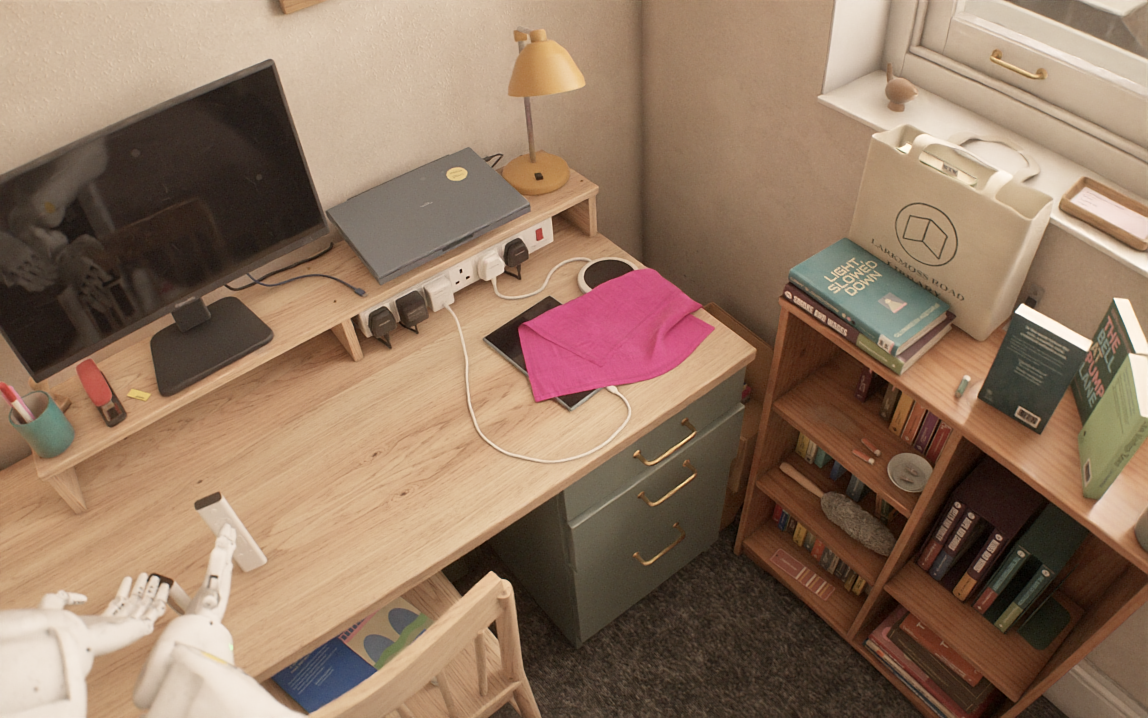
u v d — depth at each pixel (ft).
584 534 4.365
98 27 3.308
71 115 3.446
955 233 3.658
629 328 4.633
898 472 4.329
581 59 5.347
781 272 5.588
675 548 5.511
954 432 3.590
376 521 3.767
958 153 3.899
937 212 3.694
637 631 5.740
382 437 4.148
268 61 3.560
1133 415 2.809
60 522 3.797
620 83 5.708
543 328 4.603
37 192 3.124
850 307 3.862
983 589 4.308
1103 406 3.146
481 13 4.642
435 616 4.360
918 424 4.338
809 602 5.556
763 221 5.486
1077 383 3.531
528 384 4.369
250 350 4.070
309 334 4.206
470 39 4.702
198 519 3.802
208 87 3.425
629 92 5.818
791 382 4.796
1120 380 3.012
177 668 2.227
